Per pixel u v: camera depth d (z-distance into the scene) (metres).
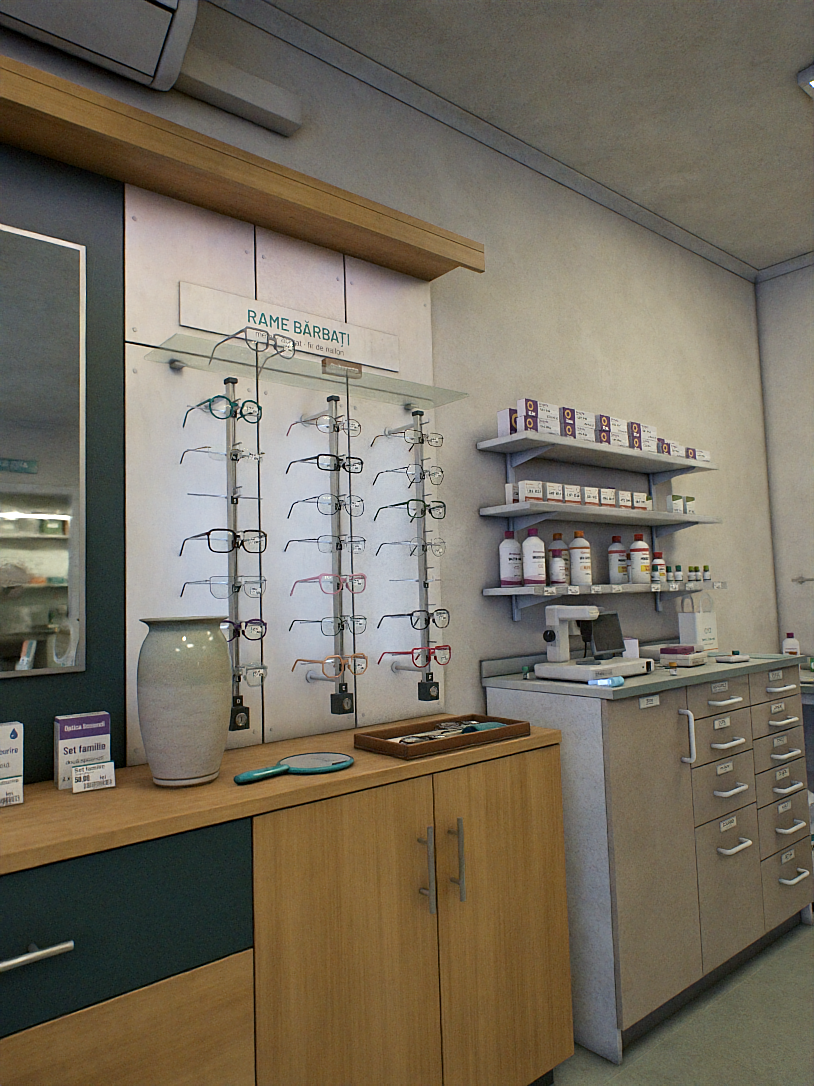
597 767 1.870
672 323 3.053
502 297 2.389
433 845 1.442
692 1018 1.990
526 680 2.089
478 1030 1.525
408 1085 1.403
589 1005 1.871
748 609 3.275
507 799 1.632
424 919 1.459
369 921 1.376
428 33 1.967
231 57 1.817
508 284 2.413
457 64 2.086
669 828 1.988
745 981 2.167
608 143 2.478
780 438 3.461
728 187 2.776
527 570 2.130
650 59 2.091
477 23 1.938
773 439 3.486
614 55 2.071
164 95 1.696
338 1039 1.315
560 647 2.110
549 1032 1.658
